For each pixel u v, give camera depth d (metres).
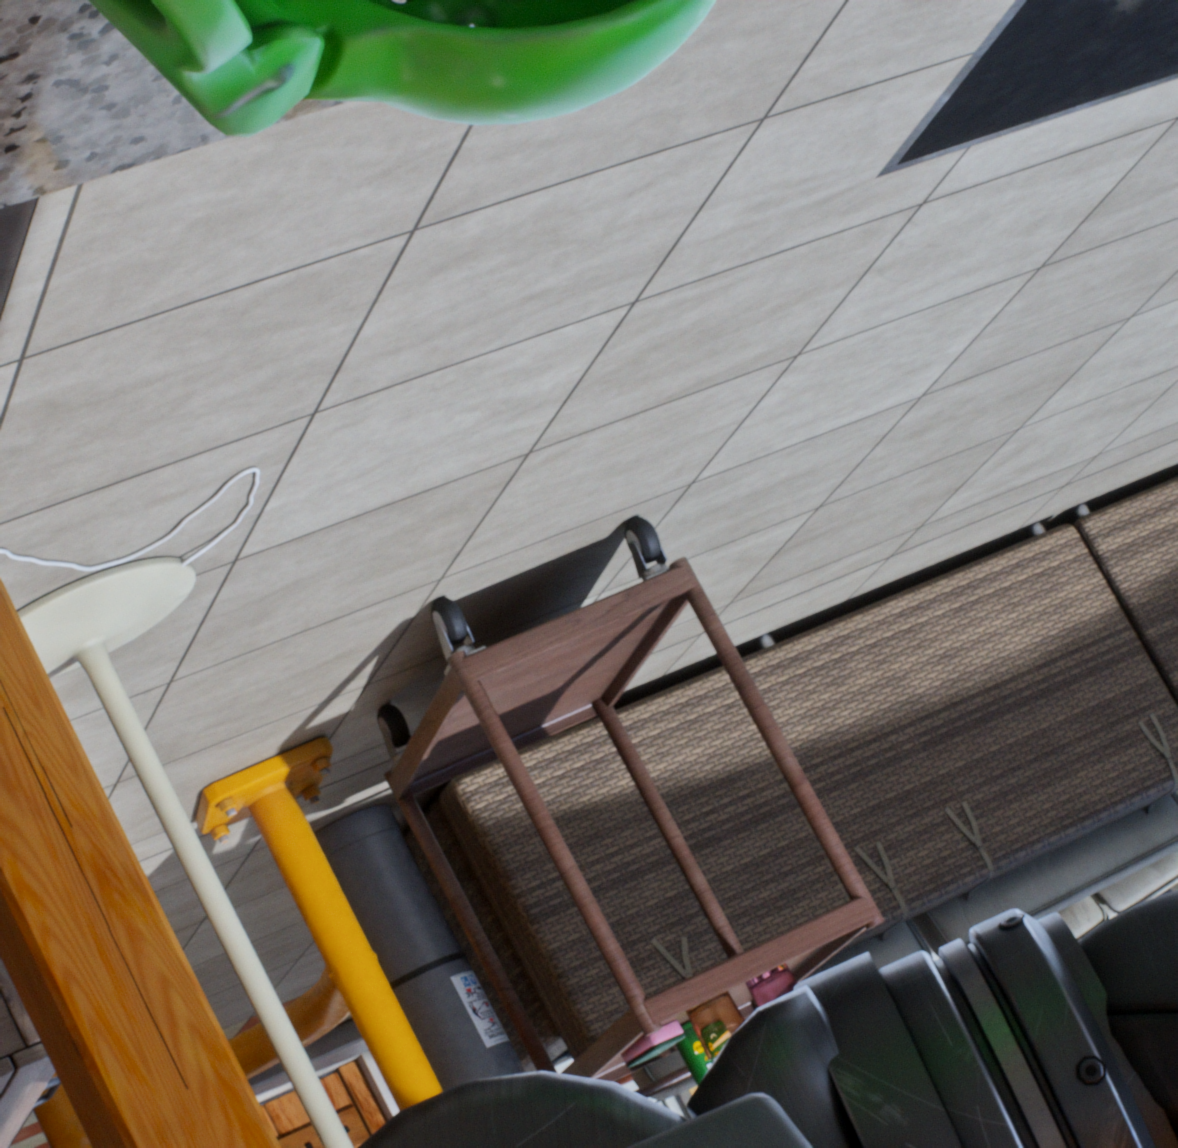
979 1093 0.410
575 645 4.881
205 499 3.753
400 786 5.182
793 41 3.270
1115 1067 0.410
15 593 3.733
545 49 0.341
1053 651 6.388
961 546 6.394
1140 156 4.320
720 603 5.764
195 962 6.607
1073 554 6.496
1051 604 6.431
